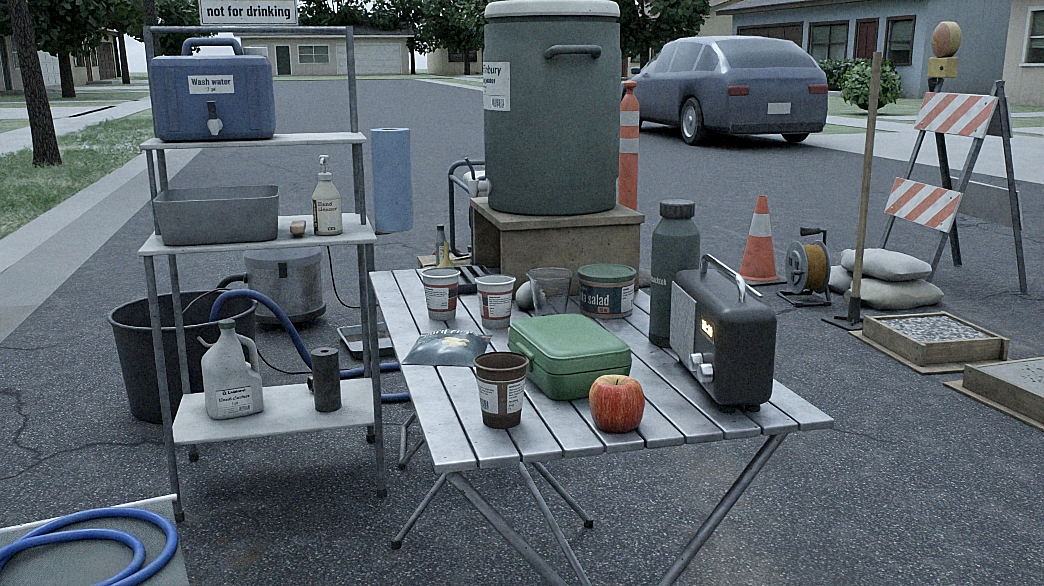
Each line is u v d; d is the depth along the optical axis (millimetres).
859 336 3812
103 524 1513
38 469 2658
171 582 1339
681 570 1312
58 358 3650
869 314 4177
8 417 3049
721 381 1222
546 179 1811
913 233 6060
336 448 2785
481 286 1625
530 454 1125
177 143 2291
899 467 2626
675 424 1211
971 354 3486
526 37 1754
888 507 2394
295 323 4108
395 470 2633
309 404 2560
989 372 3117
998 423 2933
